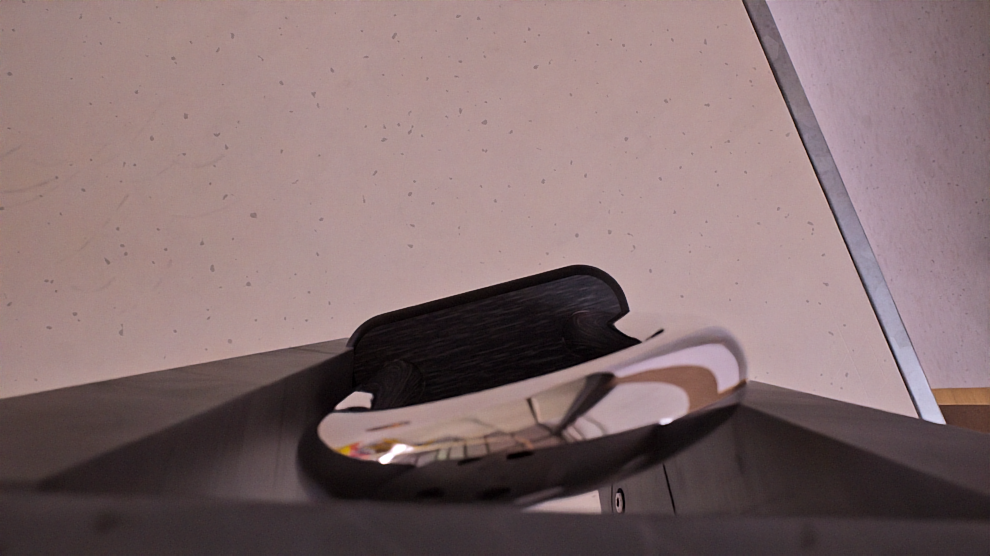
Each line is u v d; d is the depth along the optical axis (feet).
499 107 0.835
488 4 0.846
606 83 0.850
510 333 0.314
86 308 0.773
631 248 0.834
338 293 0.799
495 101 0.836
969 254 1.987
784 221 0.854
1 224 0.773
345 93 0.821
